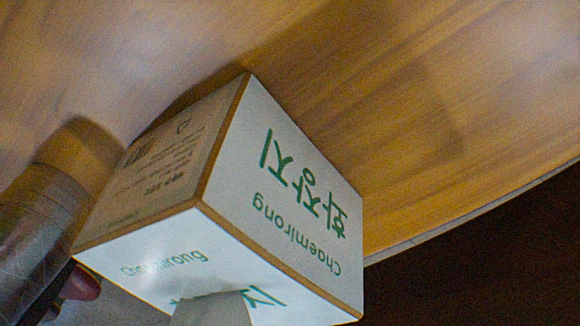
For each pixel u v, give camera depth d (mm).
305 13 168
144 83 187
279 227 151
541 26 174
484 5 167
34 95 189
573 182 298
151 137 196
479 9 168
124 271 151
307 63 184
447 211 257
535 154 226
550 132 215
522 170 234
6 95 188
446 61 185
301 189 180
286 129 192
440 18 171
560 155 228
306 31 173
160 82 187
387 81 191
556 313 232
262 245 136
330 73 187
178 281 153
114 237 134
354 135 212
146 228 126
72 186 233
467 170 232
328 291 160
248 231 133
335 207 204
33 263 188
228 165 139
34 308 752
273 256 139
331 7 167
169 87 189
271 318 175
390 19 171
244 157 151
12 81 182
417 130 211
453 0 166
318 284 156
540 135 217
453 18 171
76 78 183
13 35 164
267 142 171
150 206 131
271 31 173
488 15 170
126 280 158
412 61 184
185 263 141
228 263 139
